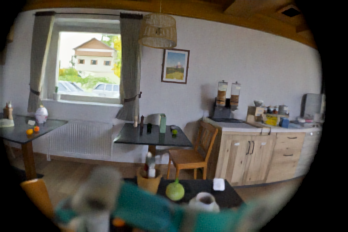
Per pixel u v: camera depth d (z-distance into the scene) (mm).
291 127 1861
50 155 2139
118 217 224
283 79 2343
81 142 2074
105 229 428
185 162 1661
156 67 2159
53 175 1754
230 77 2261
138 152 2254
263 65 2289
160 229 232
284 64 2321
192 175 2146
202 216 212
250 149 1725
